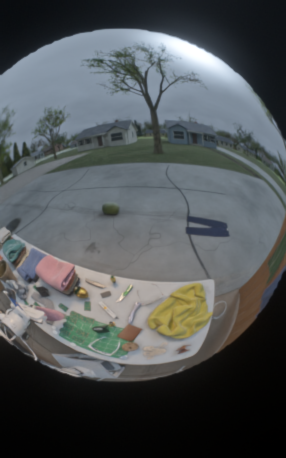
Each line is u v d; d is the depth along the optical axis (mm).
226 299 673
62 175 7169
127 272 1586
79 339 328
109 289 726
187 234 1988
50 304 552
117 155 9849
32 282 719
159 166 5802
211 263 1336
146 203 3069
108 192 3897
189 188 3472
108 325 466
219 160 7032
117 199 3434
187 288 573
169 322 416
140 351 237
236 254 1220
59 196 4267
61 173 7794
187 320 363
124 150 12554
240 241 1383
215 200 2706
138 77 5641
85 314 540
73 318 494
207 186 3459
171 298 550
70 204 3578
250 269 762
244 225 1639
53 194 4570
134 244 2031
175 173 4739
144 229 2307
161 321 410
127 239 2153
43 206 3775
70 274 685
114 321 496
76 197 3936
